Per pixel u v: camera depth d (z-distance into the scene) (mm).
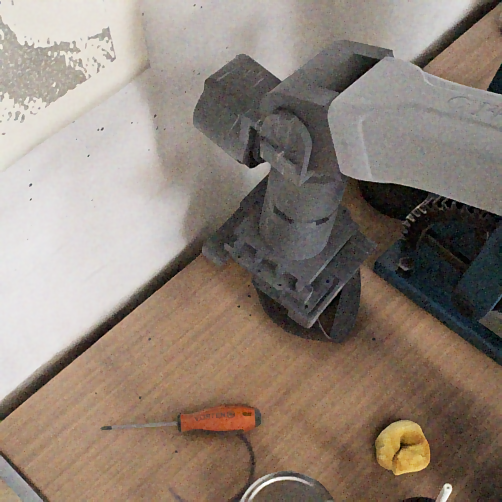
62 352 851
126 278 861
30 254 716
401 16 982
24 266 720
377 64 528
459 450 779
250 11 750
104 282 833
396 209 916
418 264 870
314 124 526
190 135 794
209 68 754
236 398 809
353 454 777
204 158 838
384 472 768
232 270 891
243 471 768
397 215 922
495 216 645
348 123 503
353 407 803
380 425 793
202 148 824
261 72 614
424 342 842
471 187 475
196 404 805
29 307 761
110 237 794
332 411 801
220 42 743
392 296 872
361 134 505
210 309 864
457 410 801
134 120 716
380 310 863
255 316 859
